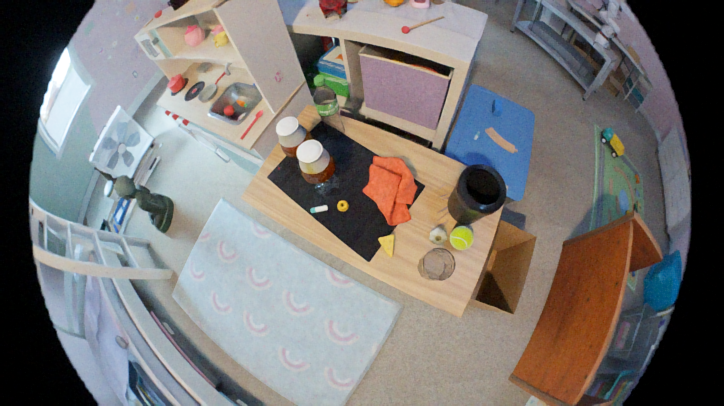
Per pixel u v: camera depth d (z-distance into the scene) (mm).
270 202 719
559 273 911
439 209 662
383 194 655
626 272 422
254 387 896
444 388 839
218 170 1364
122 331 595
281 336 991
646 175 1016
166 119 1666
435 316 974
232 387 892
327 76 939
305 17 623
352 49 674
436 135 808
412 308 999
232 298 1071
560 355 567
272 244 1157
